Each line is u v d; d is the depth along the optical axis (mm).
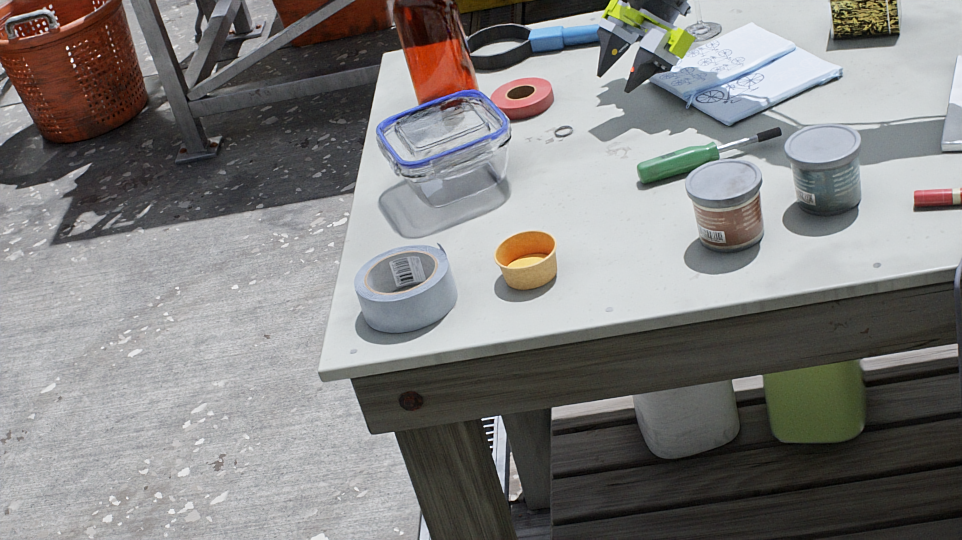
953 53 1921
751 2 2174
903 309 1596
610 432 2391
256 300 3464
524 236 1737
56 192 4175
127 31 4402
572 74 2114
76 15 4576
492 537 1860
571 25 2247
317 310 3371
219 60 4677
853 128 1825
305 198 3811
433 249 1730
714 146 1818
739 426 2314
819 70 1936
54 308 3648
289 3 4517
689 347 1635
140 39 4981
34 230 4016
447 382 1674
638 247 1719
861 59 1962
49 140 4455
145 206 3979
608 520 2228
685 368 1651
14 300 3727
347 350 1683
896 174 1721
